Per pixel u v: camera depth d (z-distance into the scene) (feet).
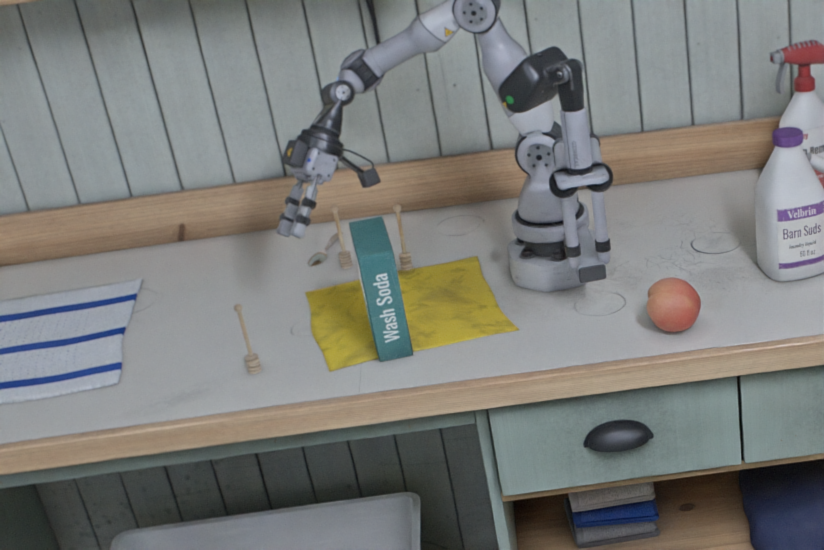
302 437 6.964
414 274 7.742
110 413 6.804
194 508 9.477
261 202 8.270
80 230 8.210
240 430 6.727
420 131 8.222
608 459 7.207
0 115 7.822
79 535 9.474
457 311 7.364
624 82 8.218
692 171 8.526
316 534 9.183
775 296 7.260
